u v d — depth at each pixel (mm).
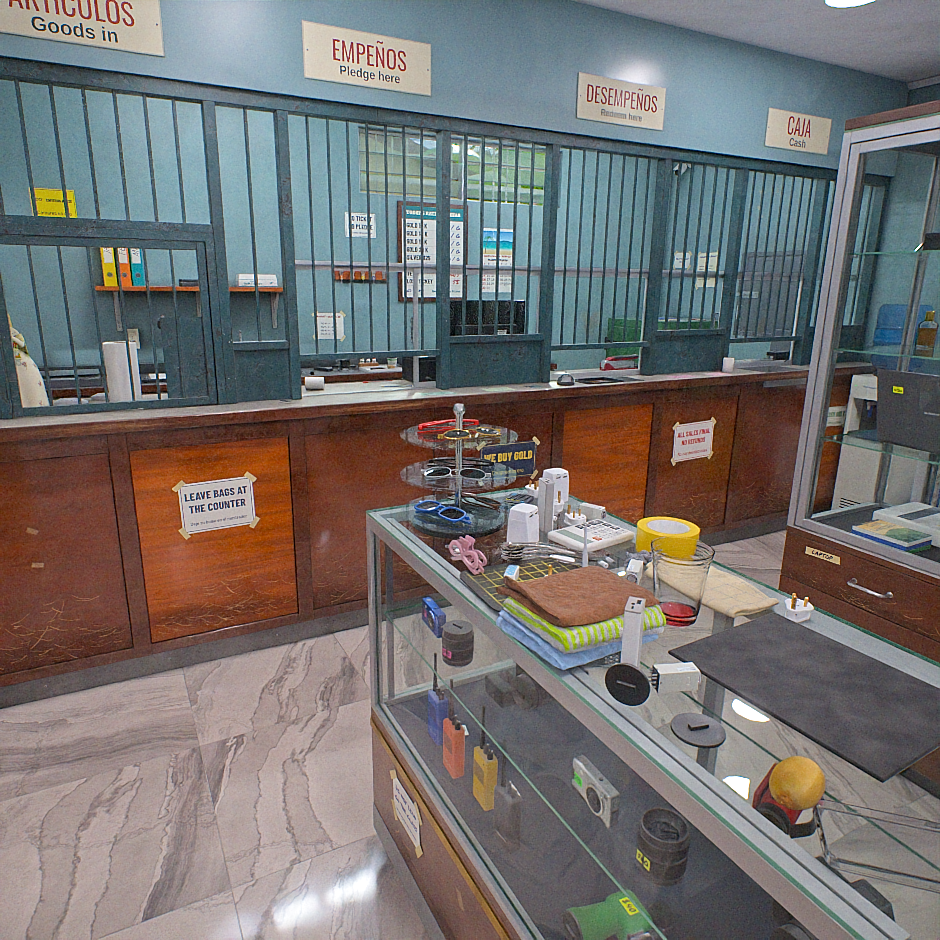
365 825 1874
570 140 2990
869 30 3101
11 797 1960
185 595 2538
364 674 2595
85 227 2233
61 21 2060
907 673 909
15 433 2135
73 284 3802
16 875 1704
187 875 1710
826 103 3627
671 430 3506
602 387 3186
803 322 4012
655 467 3501
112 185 3776
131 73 2183
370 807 1938
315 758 2135
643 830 873
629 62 3012
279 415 2510
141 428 2302
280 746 2188
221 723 2298
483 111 2752
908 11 2883
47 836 1824
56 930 1561
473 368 3065
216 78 2290
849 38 3203
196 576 2541
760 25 3057
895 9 2864
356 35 2457
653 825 892
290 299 2594
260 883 1689
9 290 3672
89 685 2481
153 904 1629
